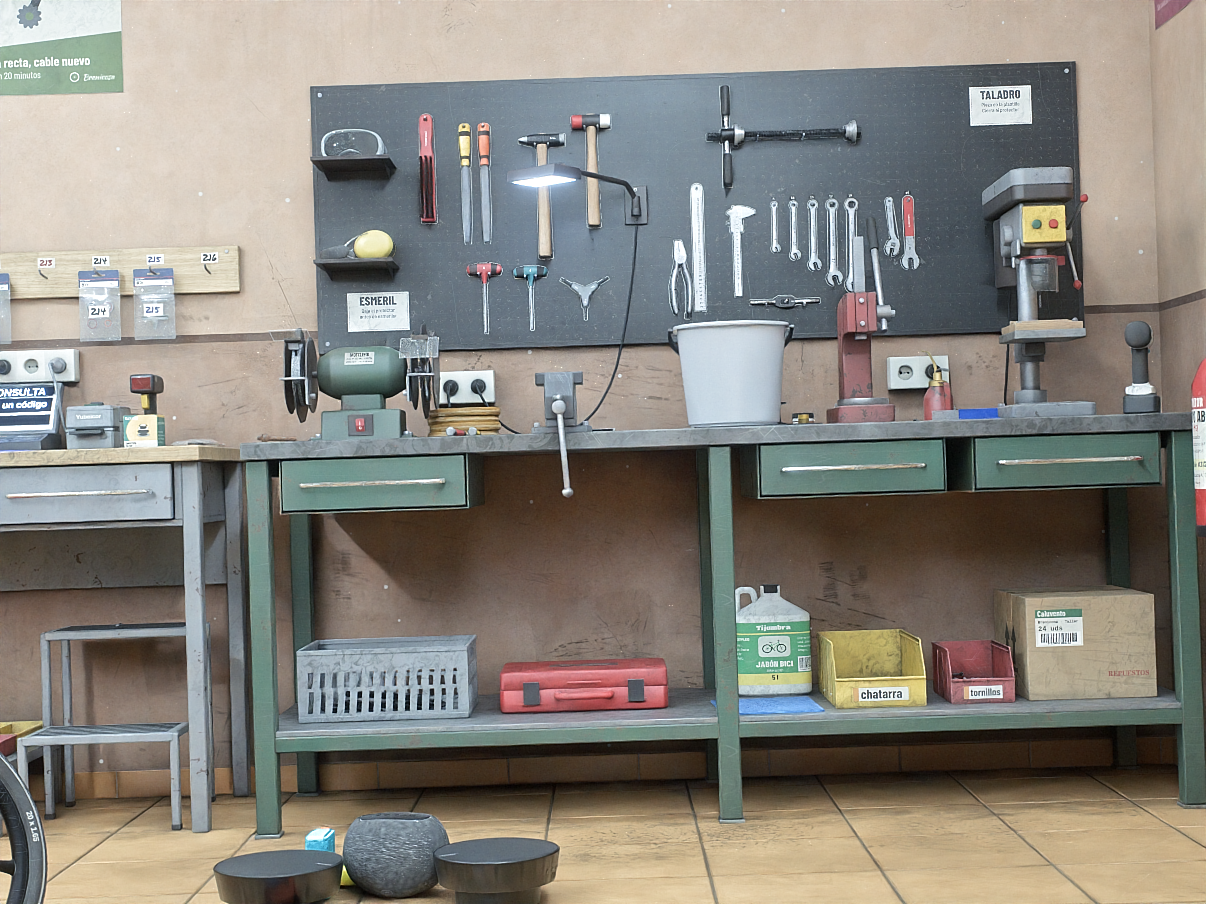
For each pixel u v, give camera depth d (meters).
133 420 4.578
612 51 4.874
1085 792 4.470
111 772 4.843
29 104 4.871
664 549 4.859
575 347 4.865
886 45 4.874
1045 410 4.366
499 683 4.854
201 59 4.873
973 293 4.849
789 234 4.850
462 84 4.854
